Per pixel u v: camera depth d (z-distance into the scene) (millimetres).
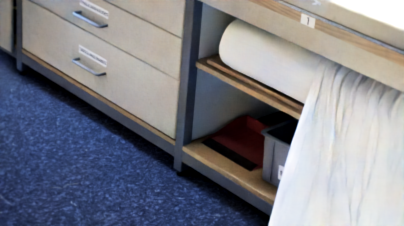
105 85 3557
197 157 3252
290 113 2906
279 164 3049
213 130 3391
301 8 2691
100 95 3607
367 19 2523
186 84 3201
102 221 3067
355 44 2542
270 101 2959
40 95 3858
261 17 2860
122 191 3241
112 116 3573
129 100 3466
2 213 3065
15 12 4128
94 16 3504
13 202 3128
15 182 3241
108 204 3161
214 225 3095
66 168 3351
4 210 3081
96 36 3532
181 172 3360
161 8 3203
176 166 3351
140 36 3326
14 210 3086
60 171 3329
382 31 2495
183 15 3129
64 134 3576
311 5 2659
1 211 3075
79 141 3535
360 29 2549
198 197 3243
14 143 3484
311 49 2740
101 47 3518
